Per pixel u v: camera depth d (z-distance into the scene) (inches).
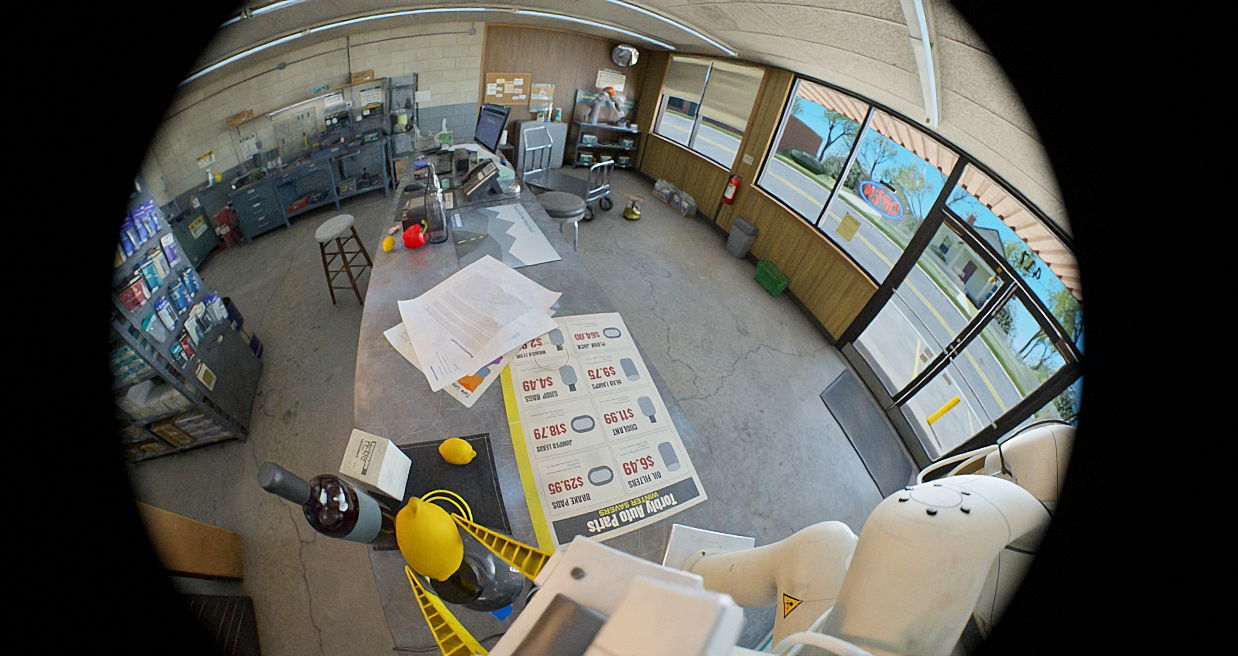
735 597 10.22
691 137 149.81
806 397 82.75
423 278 31.26
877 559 2.45
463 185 48.93
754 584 9.32
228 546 17.83
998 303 33.33
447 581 6.27
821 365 95.61
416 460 18.15
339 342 64.84
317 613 22.23
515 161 172.11
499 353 26.04
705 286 112.30
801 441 70.74
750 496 58.47
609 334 30.04
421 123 126.37
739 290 116.44
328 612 23.55
